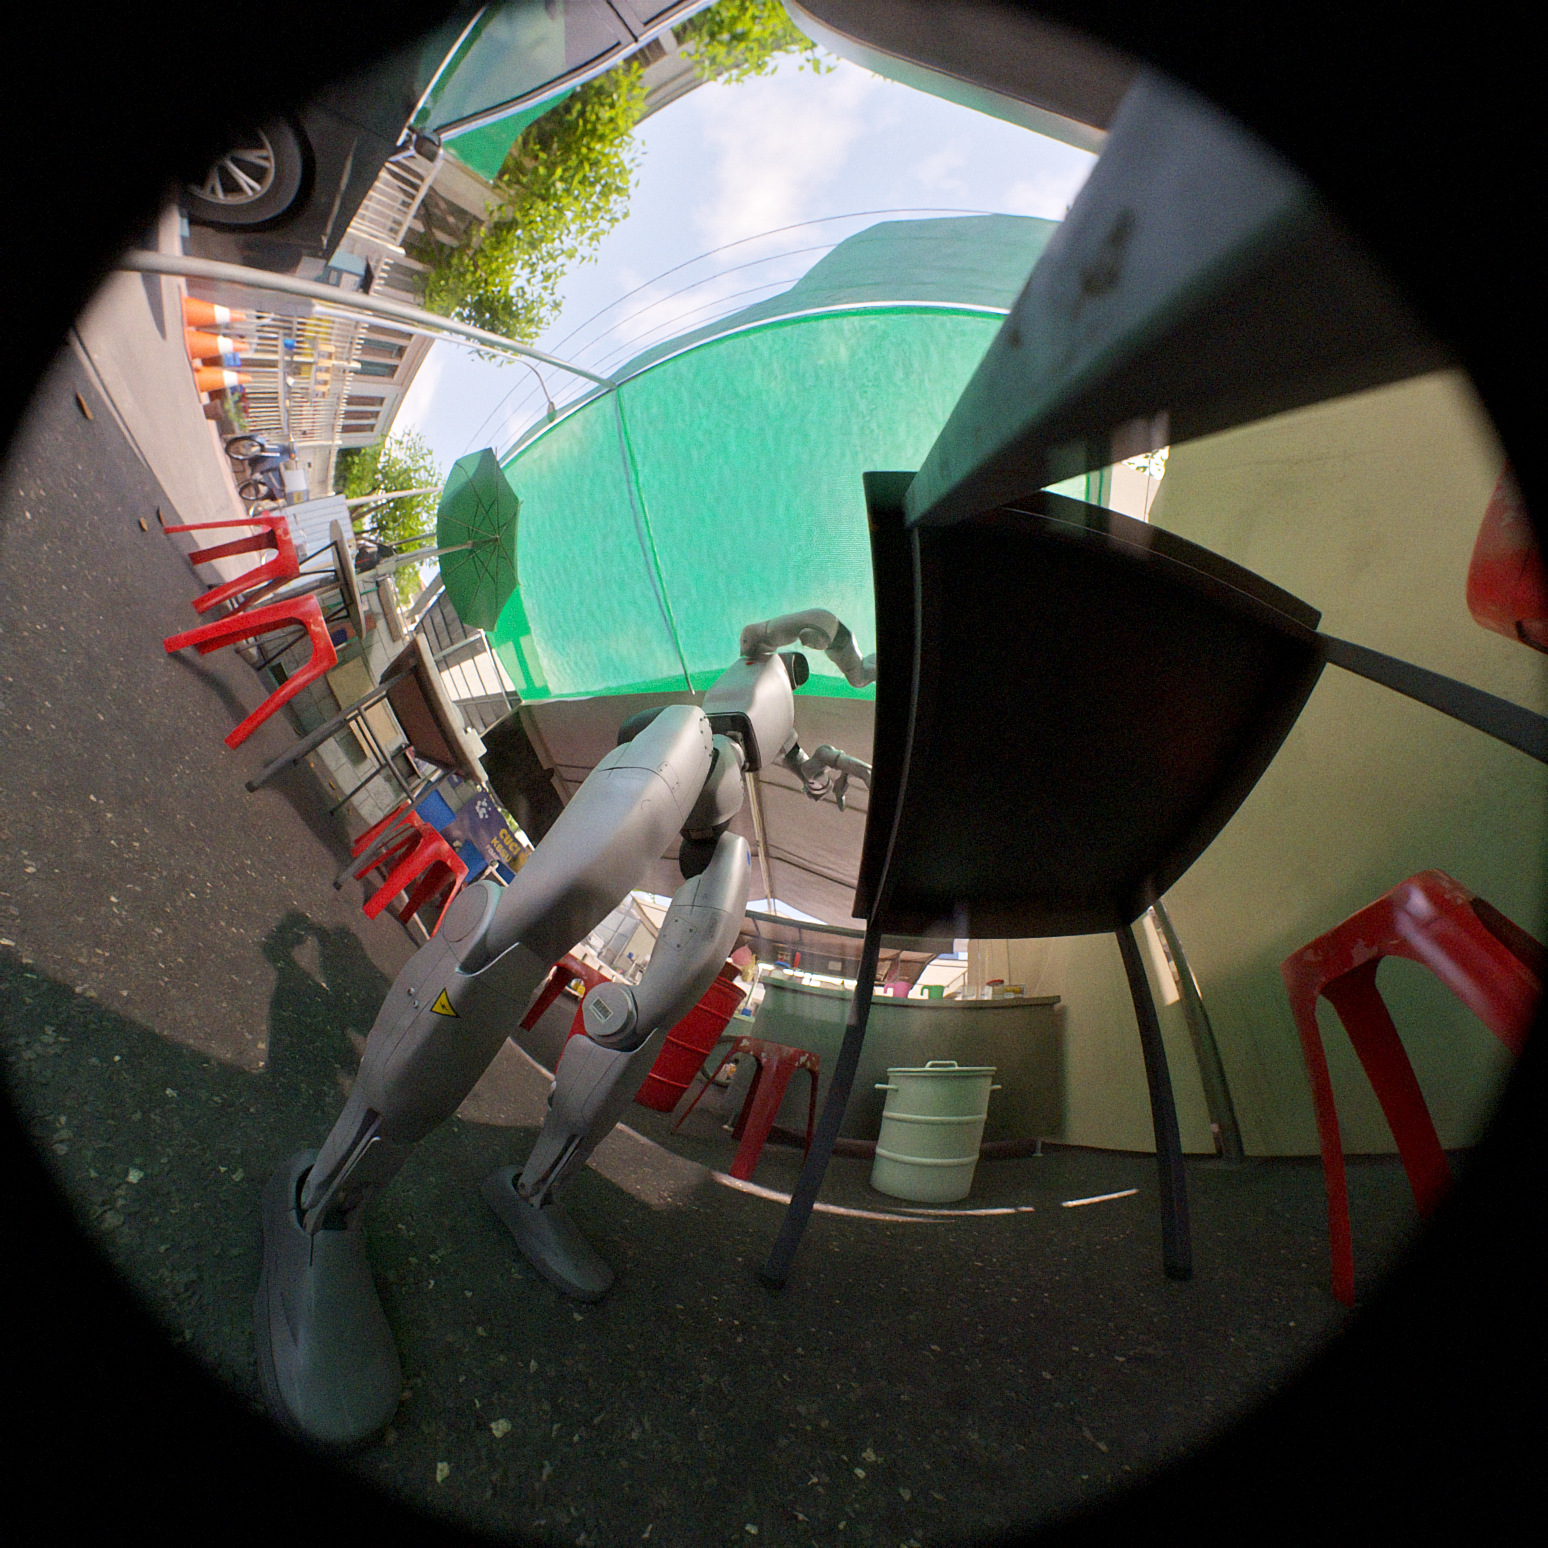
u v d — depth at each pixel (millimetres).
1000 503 78
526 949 167
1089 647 197
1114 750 237
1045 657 231
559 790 3964
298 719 740
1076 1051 578
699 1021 1004
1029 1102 515
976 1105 418
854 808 2993
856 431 829
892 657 304
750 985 7044
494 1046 120
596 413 912
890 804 419
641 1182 234
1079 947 881
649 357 621
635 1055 255
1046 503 139
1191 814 195
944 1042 902
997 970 1628
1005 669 260
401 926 675
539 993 2106
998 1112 543
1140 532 96
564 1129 162
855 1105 768
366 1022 156
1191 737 158
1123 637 168
